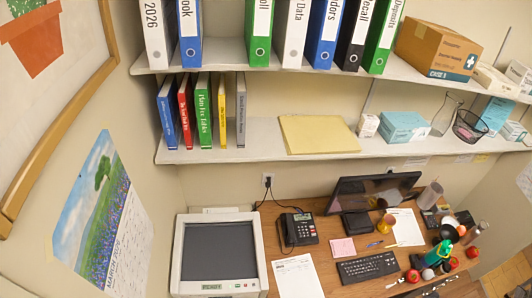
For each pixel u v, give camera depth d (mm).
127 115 600
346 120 1049
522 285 1330
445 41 590
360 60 597
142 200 698
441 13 744
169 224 1003
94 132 429
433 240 1269
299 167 1296
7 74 192
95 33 394
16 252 202
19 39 202
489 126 1046
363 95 1009
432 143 982
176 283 860
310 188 1441
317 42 562
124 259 524
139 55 668
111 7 453
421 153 932
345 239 1277
